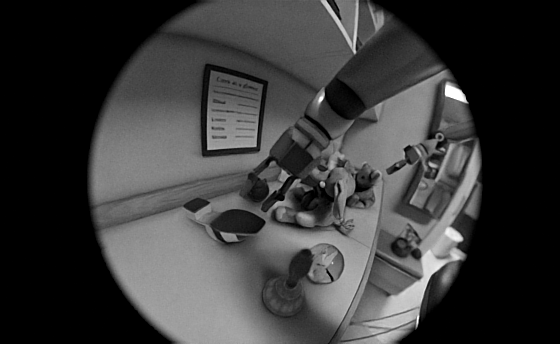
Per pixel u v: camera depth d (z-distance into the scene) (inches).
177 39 5.98
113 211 6.46
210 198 16.10
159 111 8.54
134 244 6.53
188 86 9.57
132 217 8.39
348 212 18.18
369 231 14.42
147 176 9.73
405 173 33.55
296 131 6.31
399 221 36.84
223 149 15.51
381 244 32.05
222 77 11.47
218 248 9.72
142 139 8.20
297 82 20.09
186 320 3.86
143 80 5.91
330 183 12.18
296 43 9.19
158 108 8.33
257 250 10.47
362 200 19.56
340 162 41.60
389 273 27.37
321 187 13.22
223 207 15.05
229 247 10.12
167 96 8.49
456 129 7.30
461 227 35.01
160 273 5.78
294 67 15.12
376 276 30.65
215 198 16.40
